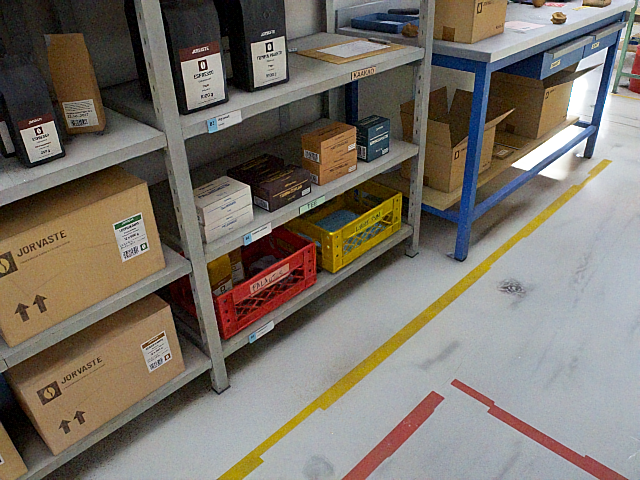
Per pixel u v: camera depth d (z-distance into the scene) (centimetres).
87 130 119.5
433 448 143.9
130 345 134.0
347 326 187.5
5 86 97.1
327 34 200.7
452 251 224.3
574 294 196.7
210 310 147.8
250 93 140.2
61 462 129.3
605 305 190.6
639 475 133.2
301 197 164.0
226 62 146.9
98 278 121.4
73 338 129.0
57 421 125.4
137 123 124.3
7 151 108.9
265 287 165.6
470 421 150.9
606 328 180.4
